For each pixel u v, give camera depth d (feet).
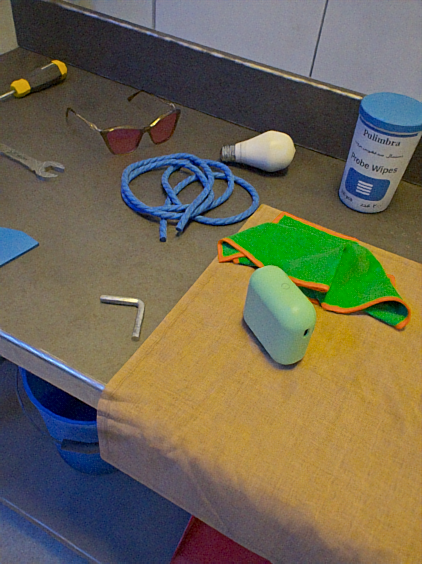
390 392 1.714
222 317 1.878
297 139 2.763
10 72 3.079
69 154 2.541
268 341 1.706
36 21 3.147
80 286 1.933
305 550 1.492
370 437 1.595
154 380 1.665
